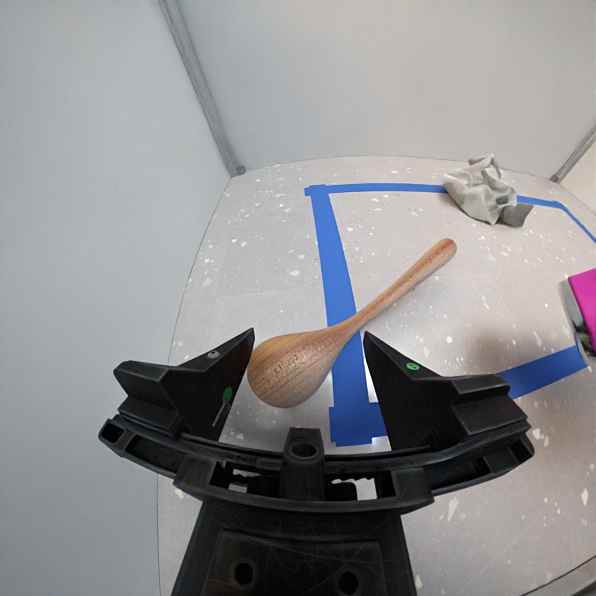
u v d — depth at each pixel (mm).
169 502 111
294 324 185
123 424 52
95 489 67
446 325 157
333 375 156
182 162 211
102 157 97
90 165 88
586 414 71
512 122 197
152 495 109
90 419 84
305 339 108
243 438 140
